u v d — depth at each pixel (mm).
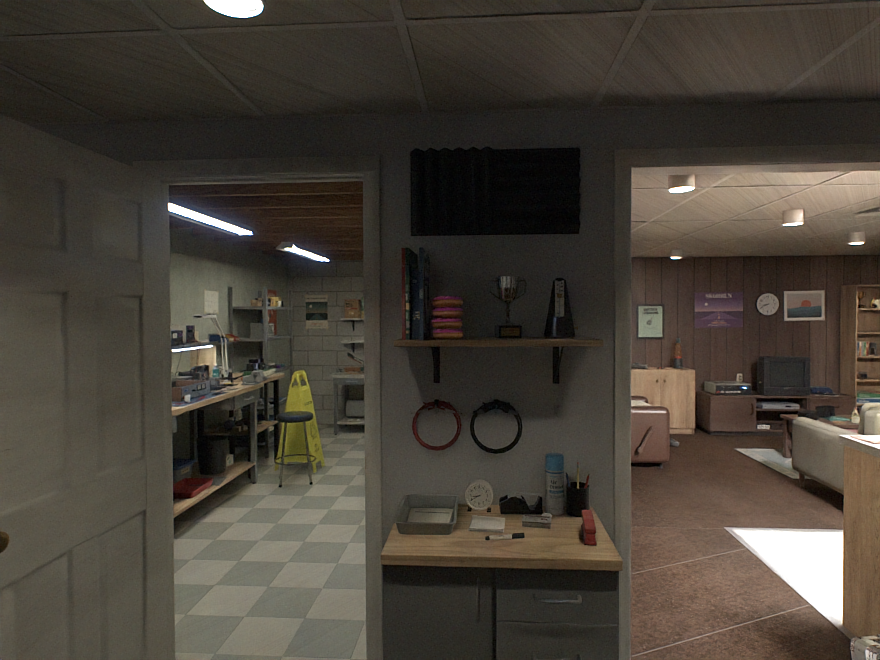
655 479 5022
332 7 1345
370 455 2081
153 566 2068
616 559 1585
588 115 2013
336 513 4197
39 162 1563
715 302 7233
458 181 1994
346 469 5392
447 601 1642
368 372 2076
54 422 1616
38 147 1560
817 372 7167
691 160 1982
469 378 2061
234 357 5971
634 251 6647
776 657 2418
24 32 1457
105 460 1824
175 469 4252
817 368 7166
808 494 4589
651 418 5327
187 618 2750
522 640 1629
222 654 2456
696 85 1815
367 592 2095
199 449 4523
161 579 2116
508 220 2010
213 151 2109
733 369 7237
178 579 3157
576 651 1619
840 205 3853
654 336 7284
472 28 1447
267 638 2577
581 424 2037
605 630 1612
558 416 2042
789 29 1459
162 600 2122
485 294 2051
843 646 2495
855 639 1691
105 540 1825
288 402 5326
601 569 1585
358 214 4191
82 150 1723
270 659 2419
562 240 2028
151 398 2058
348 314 7387
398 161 2063
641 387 6893
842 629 2624
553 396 2042
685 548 3544
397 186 2065
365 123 2068
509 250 2042
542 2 1332
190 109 2006
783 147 1955
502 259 2044
